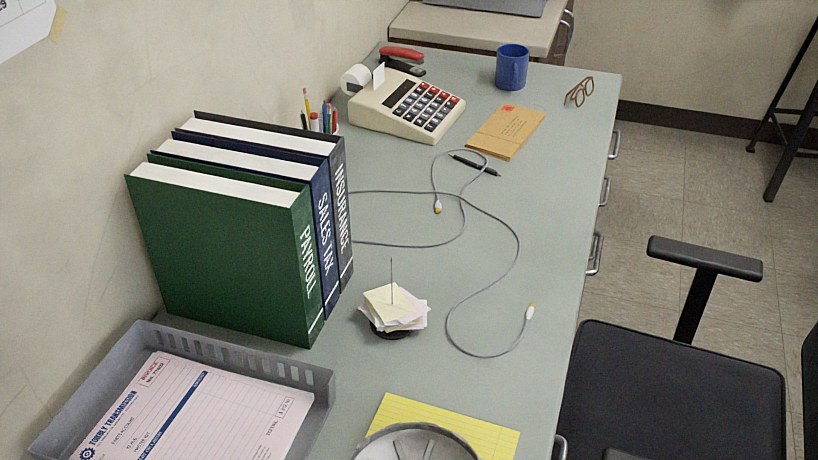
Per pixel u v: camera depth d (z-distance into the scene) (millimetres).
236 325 1187
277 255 1045
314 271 1110
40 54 879
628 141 3033
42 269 955
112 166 1051
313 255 1092
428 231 1399
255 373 1115
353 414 1067
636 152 2967
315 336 1174
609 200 2712
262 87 1452
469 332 1194
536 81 1878
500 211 1448
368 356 1154
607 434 1368
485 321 1213
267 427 1029
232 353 1103
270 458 990
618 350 1534
